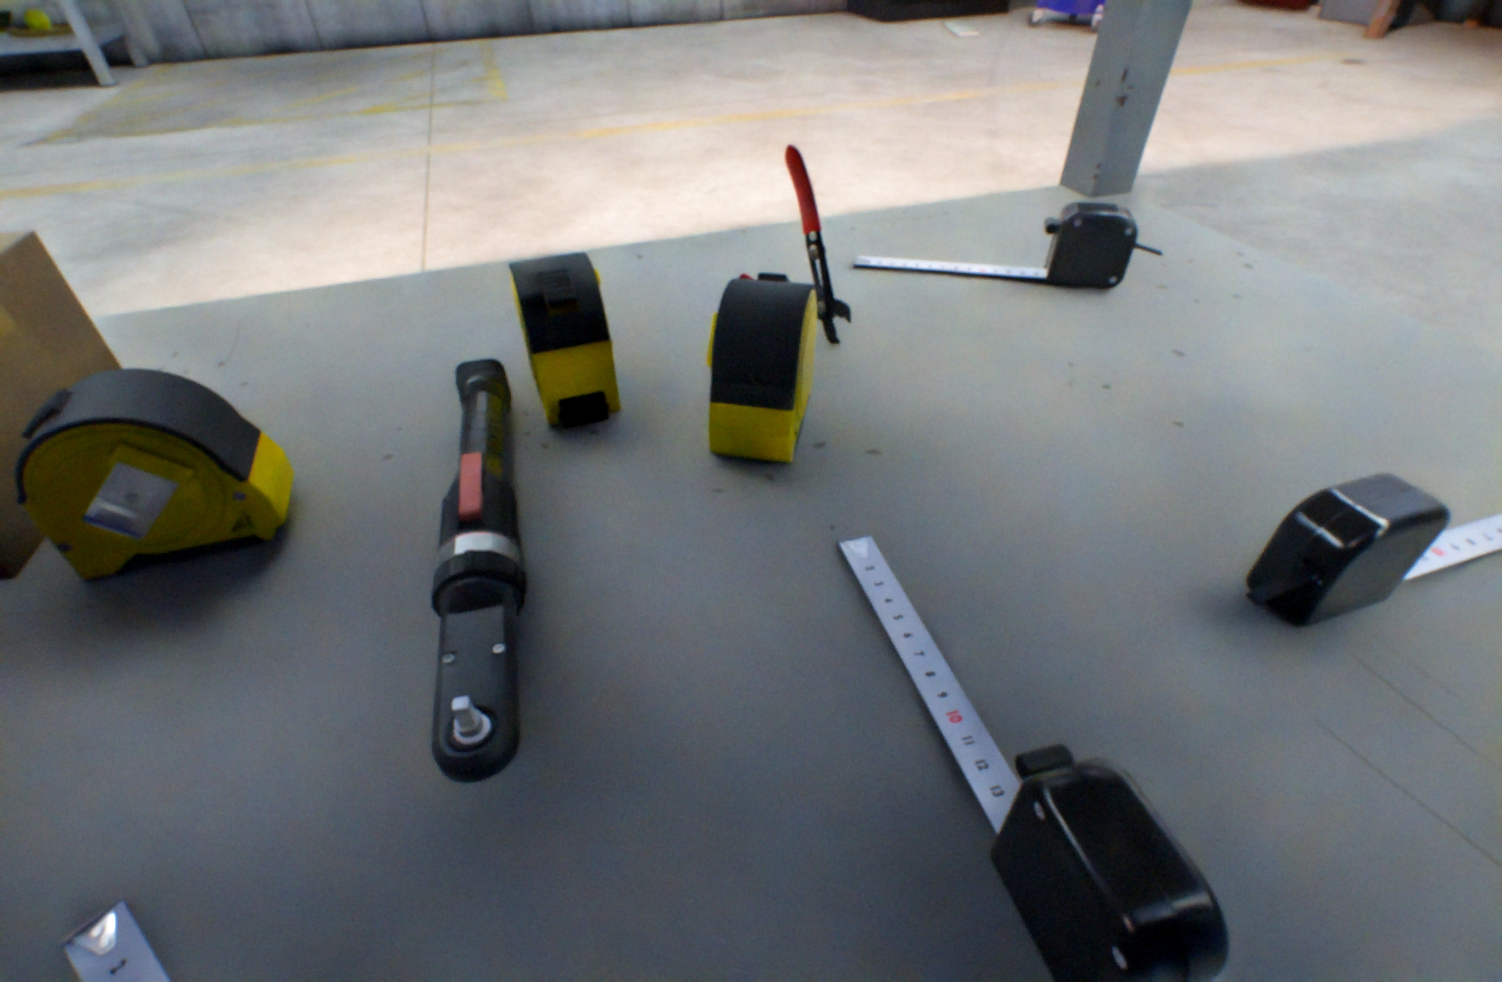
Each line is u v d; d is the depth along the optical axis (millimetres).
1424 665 286
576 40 2883
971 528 353
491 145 1730
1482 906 220
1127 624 306
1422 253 1113
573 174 1538
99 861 242
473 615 285
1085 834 184
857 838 241
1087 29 2751
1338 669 286
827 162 1553
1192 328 499
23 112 2151
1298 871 229
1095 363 468
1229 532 346
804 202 463
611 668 296
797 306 363
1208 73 2114
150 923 227
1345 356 466
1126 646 297
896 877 231
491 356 496
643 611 318
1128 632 302
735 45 2695
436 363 491
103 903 232
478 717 243
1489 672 283
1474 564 326
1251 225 1218
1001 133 1688
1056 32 2719
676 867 235
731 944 218
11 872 240
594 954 217
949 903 225
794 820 246
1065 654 295
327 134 1853
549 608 321
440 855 240
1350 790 249
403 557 349
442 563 297
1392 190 1327
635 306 549
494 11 2926
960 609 314
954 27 2817
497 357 495
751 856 237
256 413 450
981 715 275
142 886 235
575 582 333
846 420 426
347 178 1560
